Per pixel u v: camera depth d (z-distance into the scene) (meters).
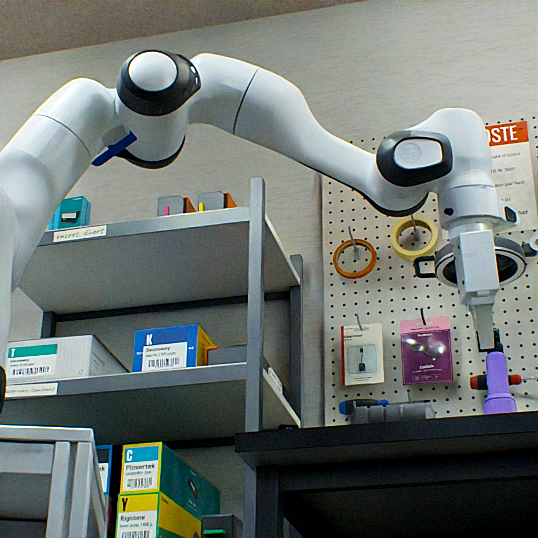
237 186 2.554
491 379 1.574
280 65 2.680
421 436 1.534
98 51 2.852
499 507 1.849
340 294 2.340
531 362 2.167
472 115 1.657
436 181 1.636
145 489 1.903
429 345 2.192
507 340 2.200
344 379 2.218
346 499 1.814
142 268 2.294
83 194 2.658
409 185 1.627
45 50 2.886
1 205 1.438
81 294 2.409
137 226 2.132
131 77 1.564
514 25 2.557
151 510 1.869
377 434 1.552
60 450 1.211
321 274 2.396
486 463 1.570
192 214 2.112
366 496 1.797
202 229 2.143
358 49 2.641
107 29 2.808
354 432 1.562
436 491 1.766
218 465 2.260
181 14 2.753
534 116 2.412
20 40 2.851
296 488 1.625
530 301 2.224
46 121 1.571
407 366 2.192
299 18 2.730
